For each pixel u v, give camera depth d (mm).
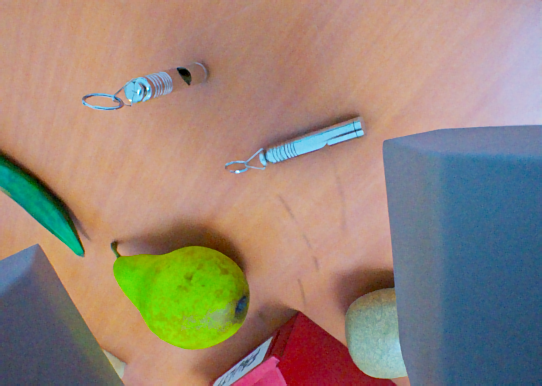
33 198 240
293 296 220
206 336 182
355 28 145
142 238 243
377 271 193
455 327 51
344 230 188
